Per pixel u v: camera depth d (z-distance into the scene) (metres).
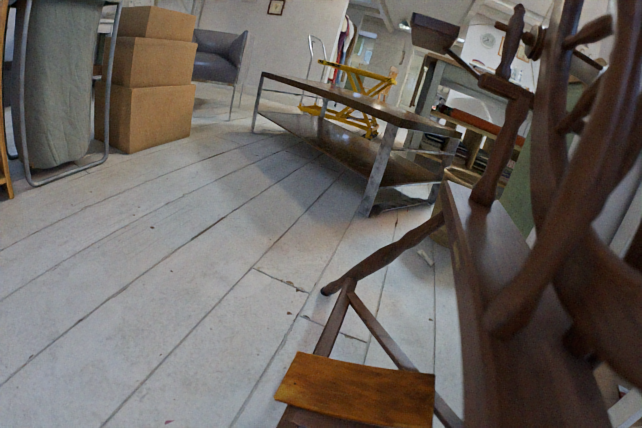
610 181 0.125
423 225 0.576
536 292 0.168
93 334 0.420
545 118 0.287
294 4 3.100
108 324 0.457
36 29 0.527
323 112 2.271
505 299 0.185
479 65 3.660
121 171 1.025
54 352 0.339
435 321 0.743
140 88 1.100
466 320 0.229
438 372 0.576
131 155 1.182
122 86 1.081
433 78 2.011
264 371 0.500
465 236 0.346
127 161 1.117
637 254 0.136
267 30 3.317
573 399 0.128
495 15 3.093
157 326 0.506
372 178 1.177
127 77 1.049
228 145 1.625
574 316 0.147
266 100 3.541
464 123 2.072
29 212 0.613
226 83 2.007
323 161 1.786
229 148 1.583
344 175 1.650
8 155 0.765
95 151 1.114
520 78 3.529
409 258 1.019
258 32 3.359
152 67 1.134
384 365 0.576
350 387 0.377
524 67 3.565
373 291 0.809
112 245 0.660
